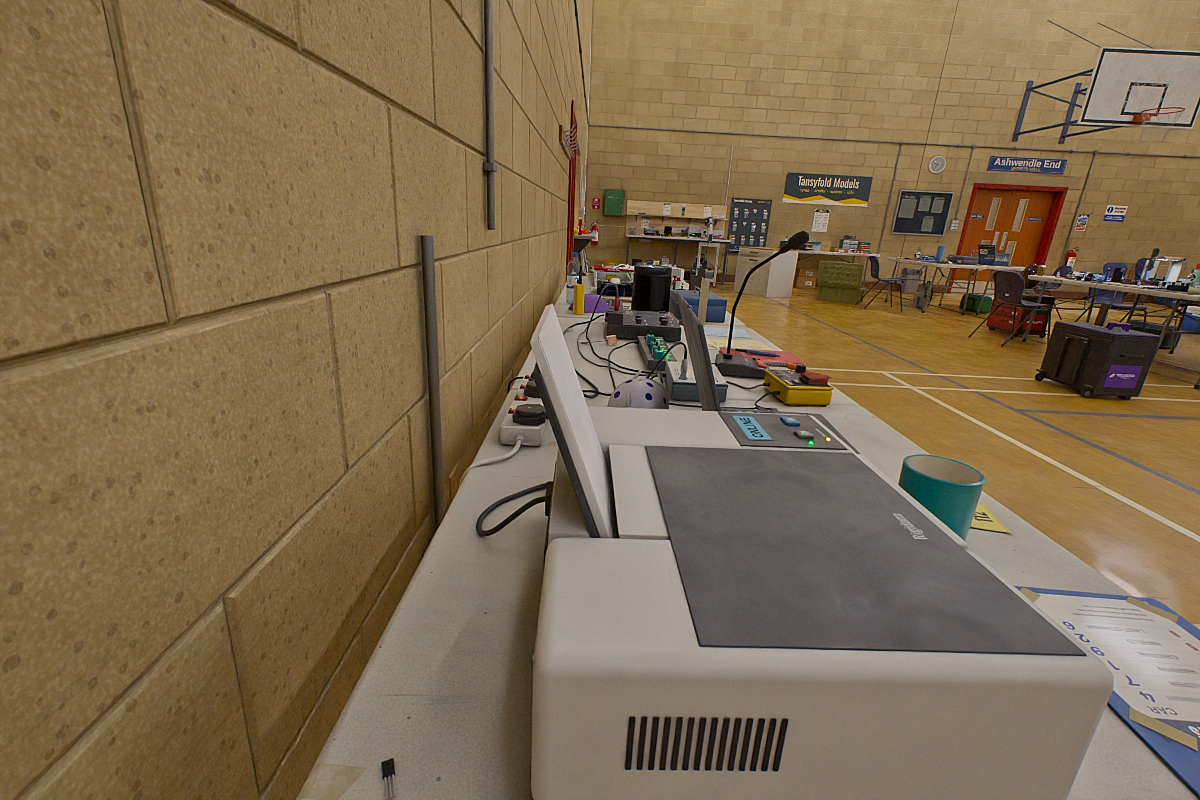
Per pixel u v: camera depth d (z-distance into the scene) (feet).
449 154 3.448
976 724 0.931
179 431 1.288
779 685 0.891
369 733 1.252
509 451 2.776
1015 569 2.018
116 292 1.104
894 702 0.910
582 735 0.910
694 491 1.431
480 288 4.556
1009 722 0.932
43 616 0.991
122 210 1.110
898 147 34.812
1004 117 34.342
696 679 0.882
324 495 2.040
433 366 3.107
